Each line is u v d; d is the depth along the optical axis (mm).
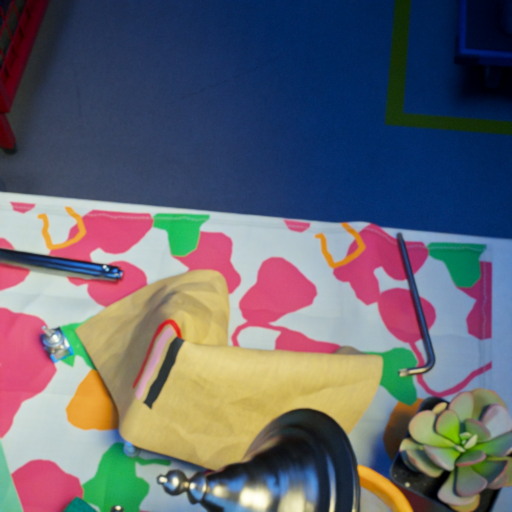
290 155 1788
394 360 566
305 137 1810
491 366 562
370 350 563
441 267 601
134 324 559
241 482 292
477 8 1753
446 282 595
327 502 288
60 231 629
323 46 1938
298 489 292
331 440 300
